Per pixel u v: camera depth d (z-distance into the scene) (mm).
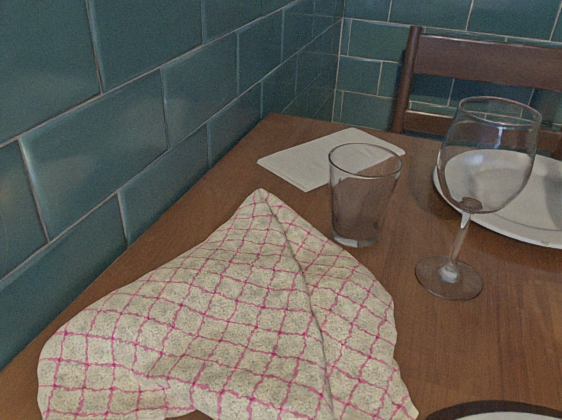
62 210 414
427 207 605
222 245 469
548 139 1030
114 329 370
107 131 449
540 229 542
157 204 568
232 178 652
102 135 443
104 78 428
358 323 392
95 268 479
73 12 375
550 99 1210
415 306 454
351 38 1310
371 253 521
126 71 456
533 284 486
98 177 451
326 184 647
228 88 688
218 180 646
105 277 474
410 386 377
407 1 1212
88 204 446
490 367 395
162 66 518
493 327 434
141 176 523
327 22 1142
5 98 333
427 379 383
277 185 640
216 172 665
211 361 343
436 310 450
